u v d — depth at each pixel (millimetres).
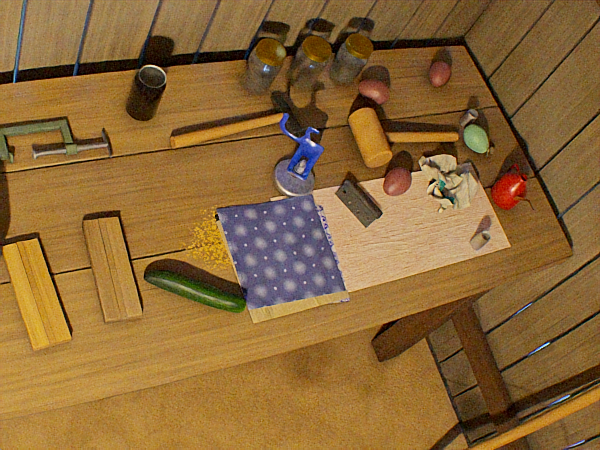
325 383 2348
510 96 1991
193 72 1705
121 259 1402
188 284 1390
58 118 1543
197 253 1473
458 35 2115
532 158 1947
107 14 1566
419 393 2418
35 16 1496
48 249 1391
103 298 1353
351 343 2447
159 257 1446
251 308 1440
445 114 1873
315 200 1614
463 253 1656
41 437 2023
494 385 2132
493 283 1645
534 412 2170
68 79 1600
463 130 1863
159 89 1513
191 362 1355
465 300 2008
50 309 1313
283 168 1617
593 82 1703
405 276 1579
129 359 1326
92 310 1354
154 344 1354
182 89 1671
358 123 1697
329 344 2424
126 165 1531
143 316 1376
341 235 1587
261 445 2187
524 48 1910
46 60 1632
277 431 2223
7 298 1319
